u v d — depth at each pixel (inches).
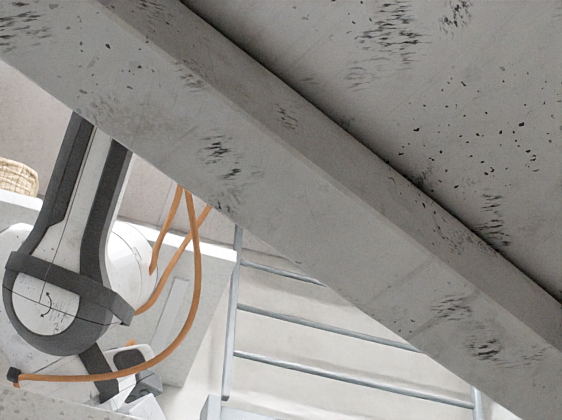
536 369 15.98
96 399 39.27
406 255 14.45
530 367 15.95
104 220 34.35
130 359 40.06
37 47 12.33
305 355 67.68
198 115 12.98
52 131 66.75
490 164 15.36
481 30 13.93
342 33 13.97
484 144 15.13
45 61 12.46
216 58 13.30
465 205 15.85
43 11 12.02
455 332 15.43
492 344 15.60
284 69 14.33
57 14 12.05
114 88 12.72
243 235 72.36
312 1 13.67
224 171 13.53
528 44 14.06
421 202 15.26
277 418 61.43
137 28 12.32
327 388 66.19
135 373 40.06
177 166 13.48
